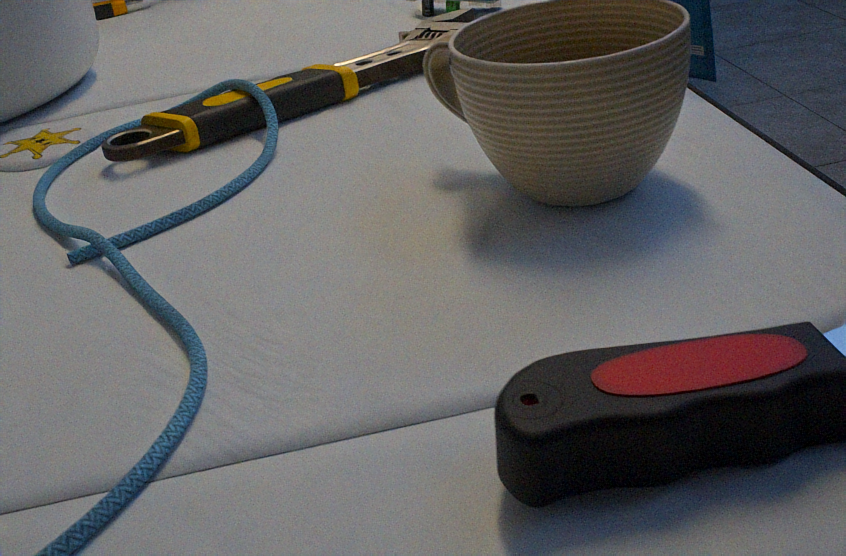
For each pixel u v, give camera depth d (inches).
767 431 10.63
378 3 31.16
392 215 17.87
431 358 13.77
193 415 13.48
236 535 11.31
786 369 10.80
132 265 17.77
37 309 16.88
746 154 17.76
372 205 18.37
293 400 13.42
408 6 30.27
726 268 14.58
